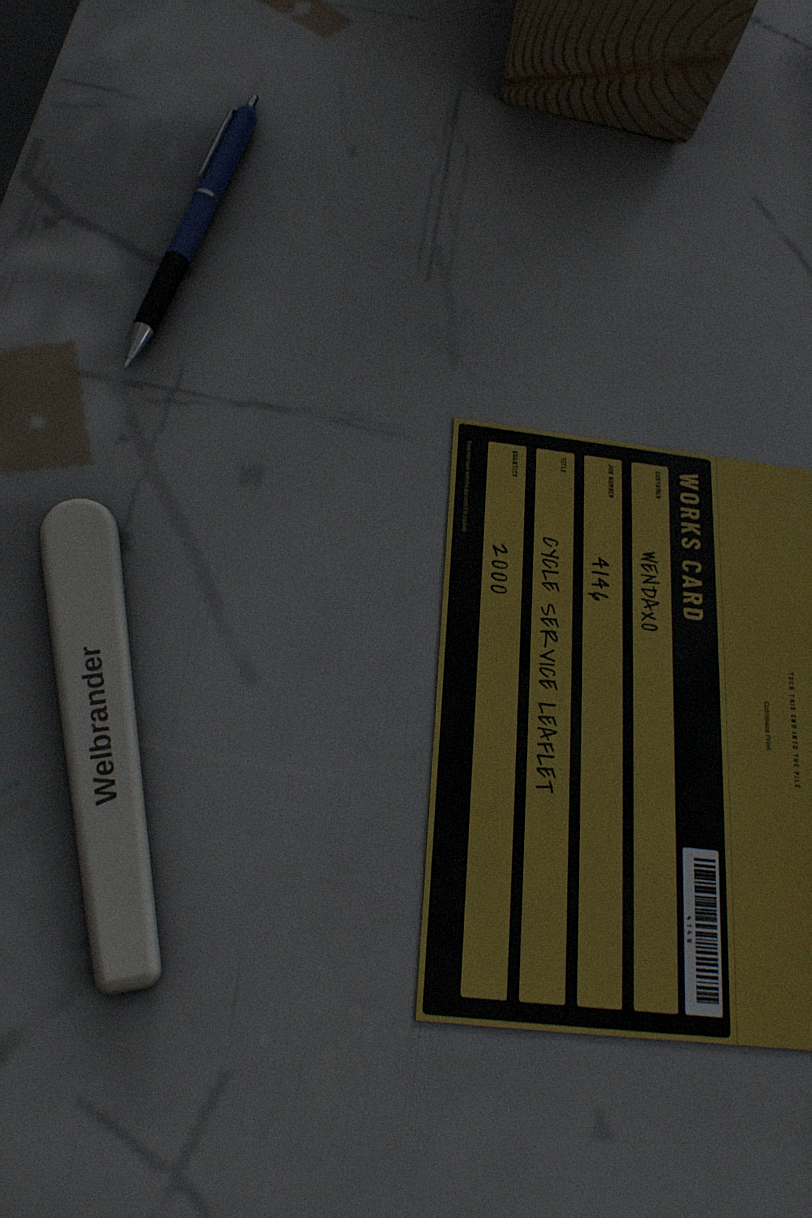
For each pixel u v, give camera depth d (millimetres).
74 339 413
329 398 419
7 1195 307
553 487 418
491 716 380
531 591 400
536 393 433
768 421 445
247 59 478
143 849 340
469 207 464
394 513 405
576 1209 327
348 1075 332
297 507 400
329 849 356
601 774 378
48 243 427
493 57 500
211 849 351
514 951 352
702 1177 335
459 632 390
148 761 358
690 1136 339
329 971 342
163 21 479
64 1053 322
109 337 415
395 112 478
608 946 357
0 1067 319
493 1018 343
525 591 400
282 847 354
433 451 417
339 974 342
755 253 478
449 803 367
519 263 457
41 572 377
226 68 474
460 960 348
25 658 365
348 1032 336
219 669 373
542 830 368
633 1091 342
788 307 469
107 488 392
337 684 377
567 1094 338
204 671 372
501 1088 336
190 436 405
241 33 483
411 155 470
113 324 418
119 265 428
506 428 425
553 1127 334
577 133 489
